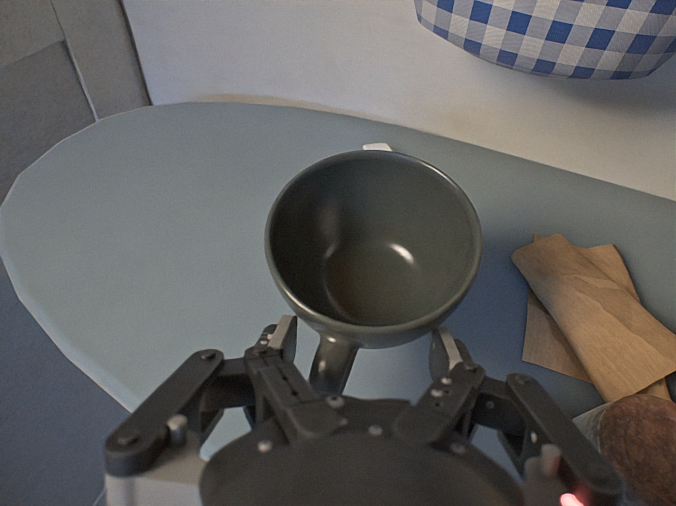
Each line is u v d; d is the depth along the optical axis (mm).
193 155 412
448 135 479
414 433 115
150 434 118
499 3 263
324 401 126
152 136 426
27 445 589
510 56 283
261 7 455
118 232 341
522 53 278
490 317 319
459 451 122
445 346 188
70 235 335
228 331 292
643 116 398
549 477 125
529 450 142
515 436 162
